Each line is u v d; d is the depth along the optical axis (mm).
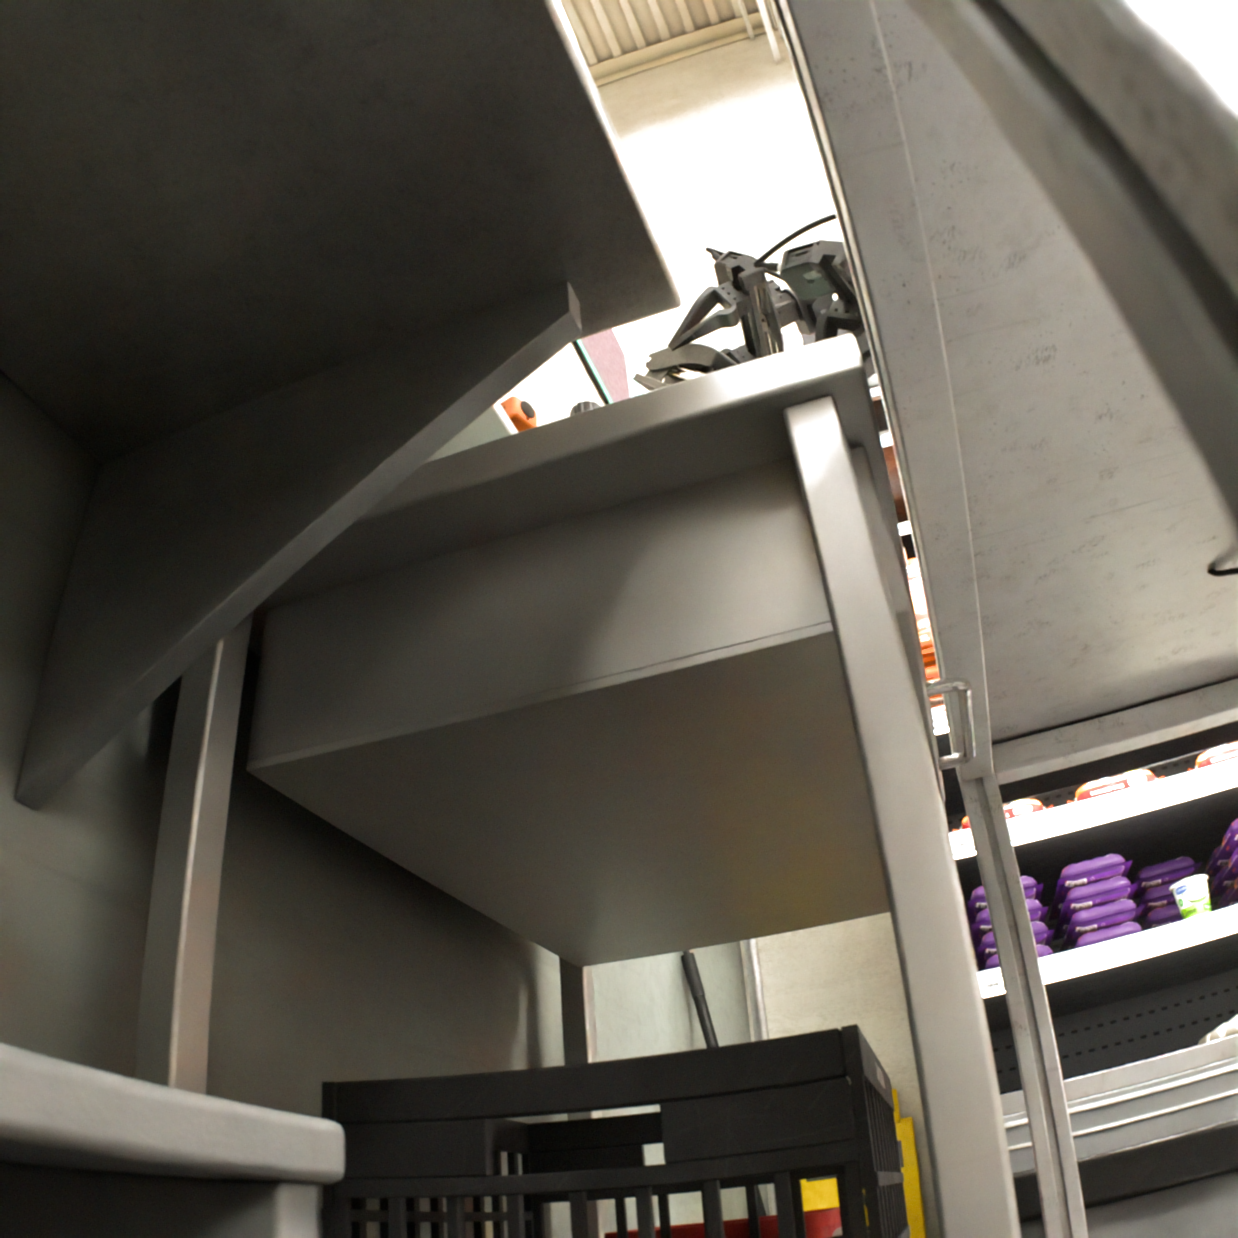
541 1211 793
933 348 535
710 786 749
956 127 455
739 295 979
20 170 486
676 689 620
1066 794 2212
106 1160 256
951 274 537
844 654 512
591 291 608
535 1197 800
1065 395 622
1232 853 1613
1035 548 766
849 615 522
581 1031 1160
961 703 804
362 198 538
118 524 648
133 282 567
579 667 626
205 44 444
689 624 613
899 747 476
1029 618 855
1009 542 758
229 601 566
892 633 508
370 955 893
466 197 544
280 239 555
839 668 612
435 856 838
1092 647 908
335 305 601
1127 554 781
